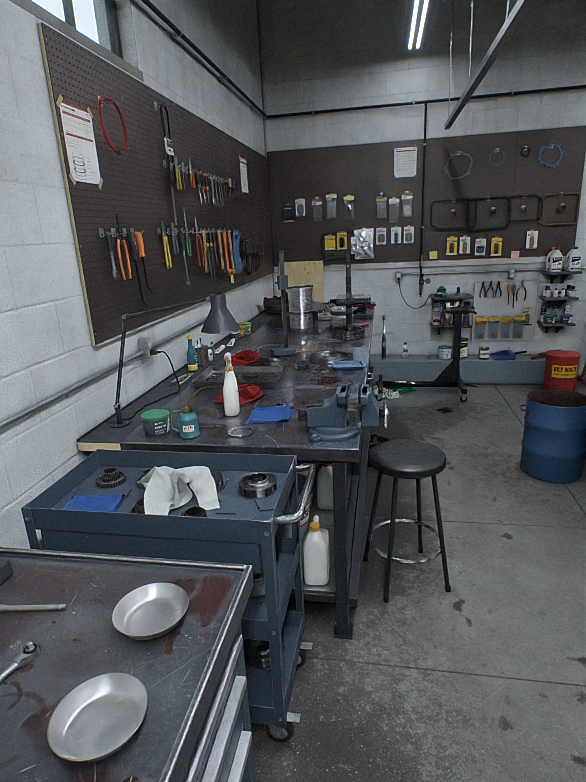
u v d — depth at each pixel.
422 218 5.045
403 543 2.680
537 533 2.706
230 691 1.110
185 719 0.795
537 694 1.788
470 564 2.488
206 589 1.103
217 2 3.665
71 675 0.902
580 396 3.282
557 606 2.189
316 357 3.075
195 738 0.811
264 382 2.526
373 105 4.820
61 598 1.099
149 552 1.462
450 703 1.771
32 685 0.885
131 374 2.438
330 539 2.410
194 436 1.965
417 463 2.127
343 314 3.789
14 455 1.666
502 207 4.943
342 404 1.835
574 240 4.902
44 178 1.805
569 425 3.087
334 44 4.775
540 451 3.210
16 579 1.170
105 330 2.171
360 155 5.007
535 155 4.743
